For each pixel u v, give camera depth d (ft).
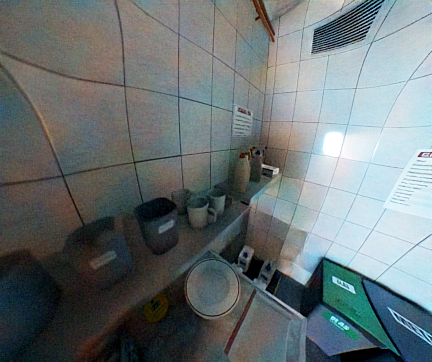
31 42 0.605
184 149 1.786
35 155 0.687
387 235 2.217
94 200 1.062
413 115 1.703
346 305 2.066
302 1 2.173
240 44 2.059
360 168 2.363
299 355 1.180
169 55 1.229
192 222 1.312
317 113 2.693
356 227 2.615
